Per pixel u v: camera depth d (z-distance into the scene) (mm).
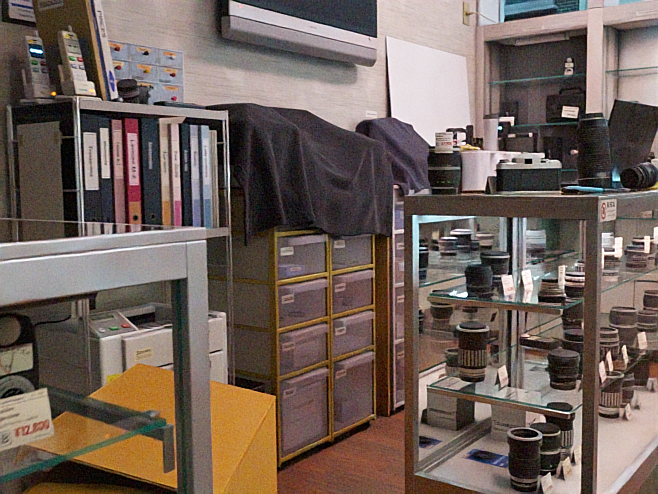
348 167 2638
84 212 1787
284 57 2849
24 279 533
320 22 2858
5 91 1959
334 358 2600
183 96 2232
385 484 2290
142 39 2308
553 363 1673
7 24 1955
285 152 2345
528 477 1651
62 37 1821
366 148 2719
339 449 2589
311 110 2997
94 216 1809
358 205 2624
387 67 3432
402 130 3245
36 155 1856
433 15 3751
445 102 3839
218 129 2281
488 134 3484
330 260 2555
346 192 2583
